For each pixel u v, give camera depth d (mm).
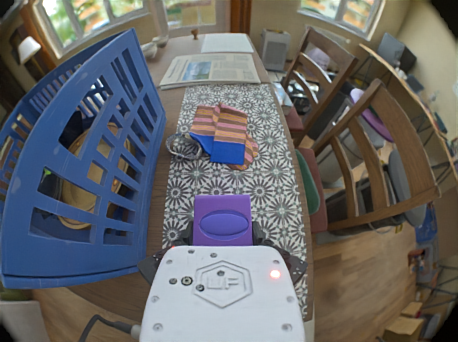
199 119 345
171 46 614
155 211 263
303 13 1130
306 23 1272
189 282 81
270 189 277
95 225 126
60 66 153
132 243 193
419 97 694
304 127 710
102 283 194
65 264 72
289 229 244
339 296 670
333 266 784
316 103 596
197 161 305
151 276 103
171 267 94
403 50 618
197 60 484
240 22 1319
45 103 215
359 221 347
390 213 238
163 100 396
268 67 1743
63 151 88
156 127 299
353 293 655
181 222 254
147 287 201
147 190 260
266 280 83
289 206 262
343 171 476
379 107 287
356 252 801
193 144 323
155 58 551
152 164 284
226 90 405
